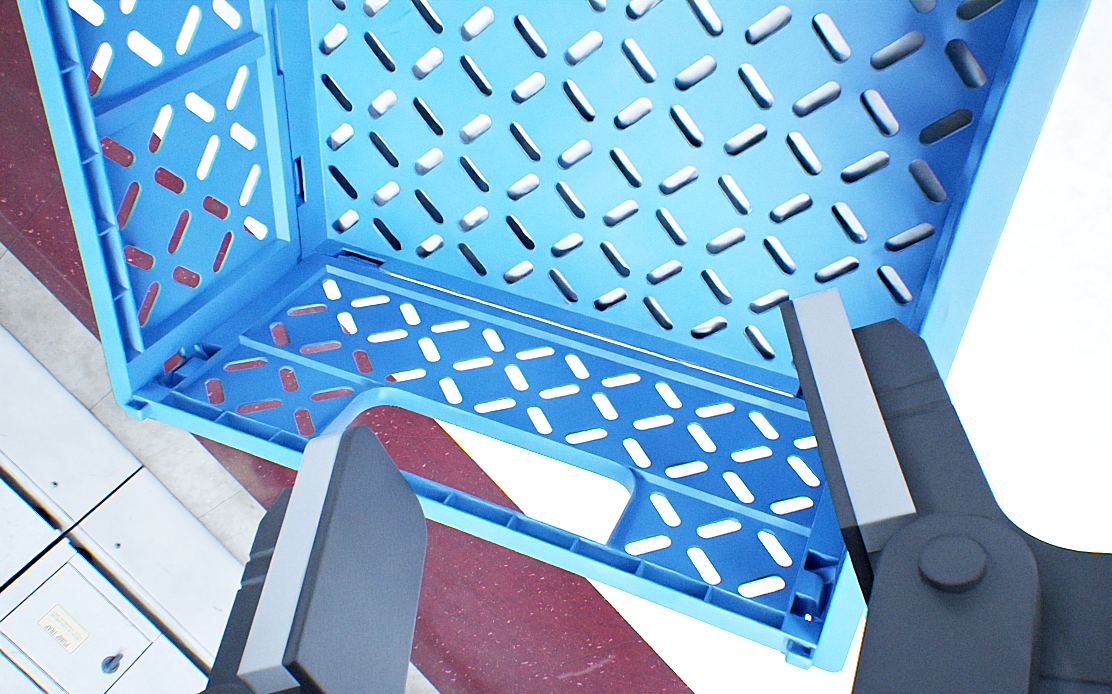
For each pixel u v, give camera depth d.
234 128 0.453
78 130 0.316
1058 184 0.331
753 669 0.504
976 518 0.089
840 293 0.370
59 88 0.298
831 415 0.105
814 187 0.353
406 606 0.133
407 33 0.384
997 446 0.388
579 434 0.468
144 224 0.353
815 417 0.105
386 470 0.139
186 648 2.095
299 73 0.401
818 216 0.358
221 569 2.178
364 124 0.413
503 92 0.381
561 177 0.390
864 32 0.321
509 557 1.866
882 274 0.369
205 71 0.353
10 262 1.974
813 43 0.329
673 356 0.402
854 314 0.372
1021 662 0.078
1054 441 0.378
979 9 0.314
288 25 0.387
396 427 1.802
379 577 0.128
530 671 2.018
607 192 0.386
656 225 0.385
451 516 0.331
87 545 2.031
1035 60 0.195
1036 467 0.386
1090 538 0.393
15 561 1.920
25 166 1.816
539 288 0.422
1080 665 0.082
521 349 0.404
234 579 2.188
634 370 0.399
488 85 0.392
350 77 0.404
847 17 0.321
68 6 0.293
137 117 0.330
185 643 2.086
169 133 0.352
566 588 1.848
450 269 0.435
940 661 0.080
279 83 0.390
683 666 0.523
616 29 0.351
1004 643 0.080
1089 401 0.365
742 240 0.384
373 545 0.129
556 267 0.413
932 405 0.107
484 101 0.386
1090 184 0.327
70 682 1.897
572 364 0.448
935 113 0.325
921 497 0.098
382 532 0.133
